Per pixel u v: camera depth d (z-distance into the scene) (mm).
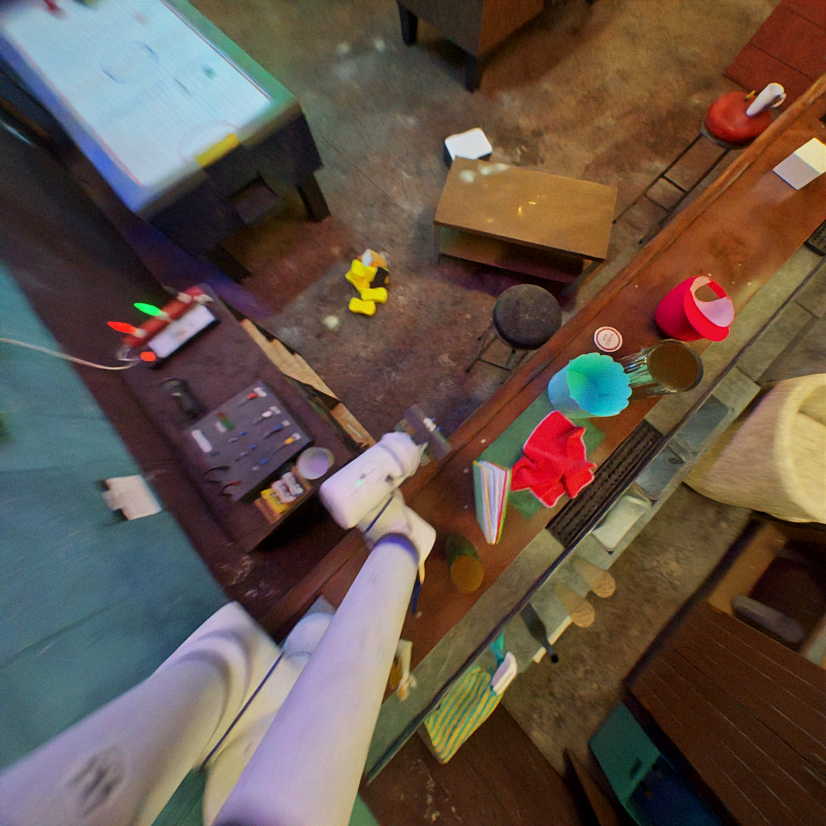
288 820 170
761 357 1110
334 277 2127
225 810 177
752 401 1322
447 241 1987
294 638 645
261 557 942
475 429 784
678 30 2614
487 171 1767
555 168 2304
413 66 2582
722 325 771
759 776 995
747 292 879
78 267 1369
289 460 929
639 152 2322
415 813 723
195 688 334
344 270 2138
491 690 675
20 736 377
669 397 838
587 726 1511
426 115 2453
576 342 855
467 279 2101
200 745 321
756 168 979
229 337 1065
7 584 465
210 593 719
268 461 900
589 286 2069
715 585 1561
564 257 1941
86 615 512
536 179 1746
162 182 1351
